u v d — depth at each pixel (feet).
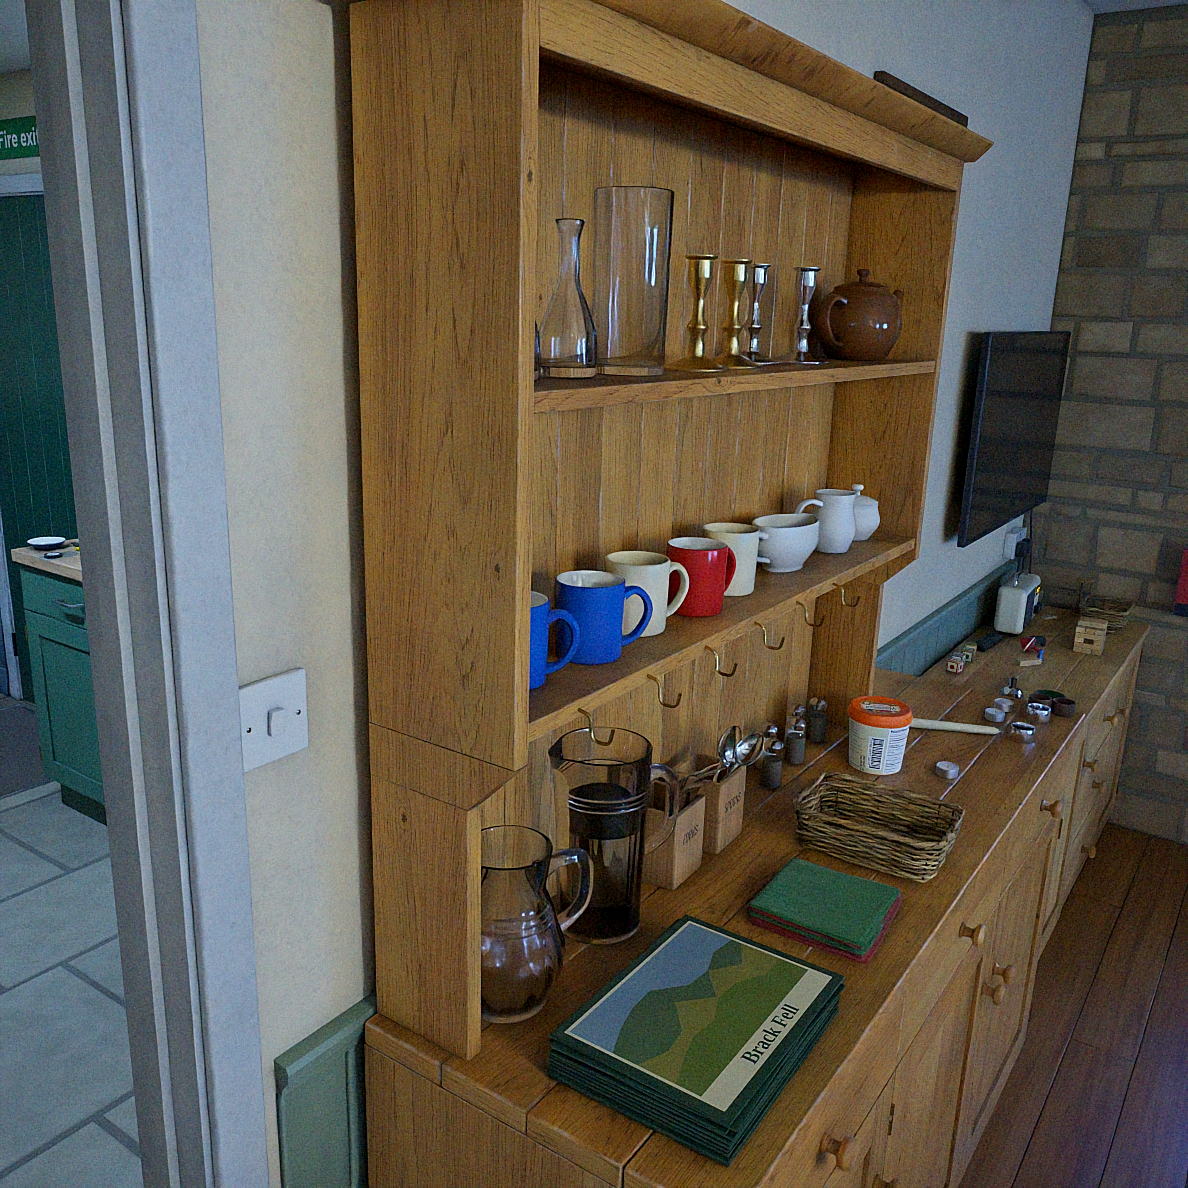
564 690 3.701
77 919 9.695
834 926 4.522
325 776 3.707
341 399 3.466
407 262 3.181
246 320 3.116
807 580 5.317
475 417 3.151
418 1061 3.829
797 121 4.161
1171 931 10.058
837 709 6.936
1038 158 9.885
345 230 3.358
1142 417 11.122
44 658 11.131
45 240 12.184
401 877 3.777
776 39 3.669
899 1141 5.039
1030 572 11.892
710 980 4.005
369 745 3.732
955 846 5.422
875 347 5.702
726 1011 3.831
